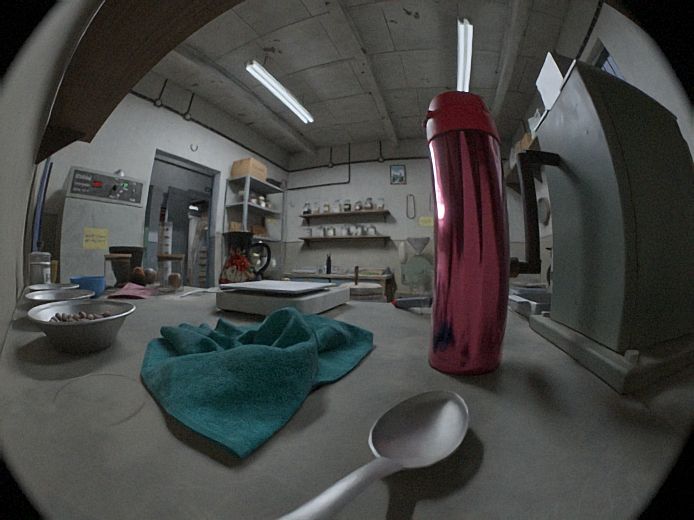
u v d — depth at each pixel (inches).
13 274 6.14
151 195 114.10
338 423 4.51
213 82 72.67
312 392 5.86
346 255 155.00
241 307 14.43
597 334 4.97
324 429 4.28
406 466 2.72
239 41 58.58
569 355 6.06
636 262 3.46
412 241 123.21
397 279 144.62
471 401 4.93
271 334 7.24
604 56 17.93
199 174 152.76
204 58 62.24
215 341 7.72
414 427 4.07
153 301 16.98
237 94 84.30
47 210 34.30
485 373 6.16
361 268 151.05
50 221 36.04
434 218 7.47
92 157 47.44
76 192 33.94
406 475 2.89
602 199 4.69
